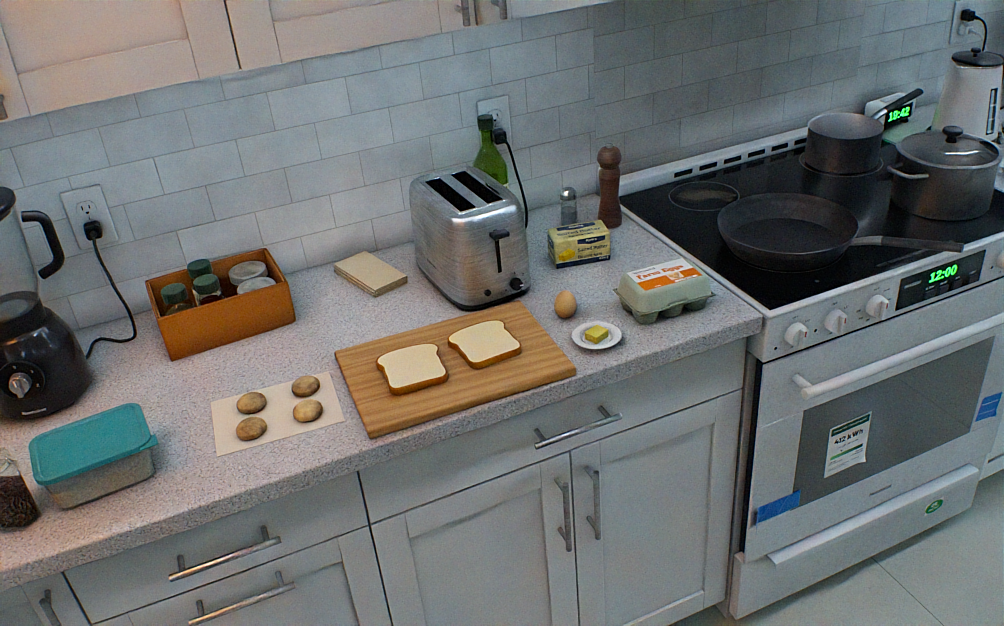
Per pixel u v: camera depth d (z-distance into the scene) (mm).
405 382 1415
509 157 1909
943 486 2075
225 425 1404
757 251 1653
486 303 1635
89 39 1187
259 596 1375
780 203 1848
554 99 1888
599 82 1915
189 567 1298
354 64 1673
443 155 1841
